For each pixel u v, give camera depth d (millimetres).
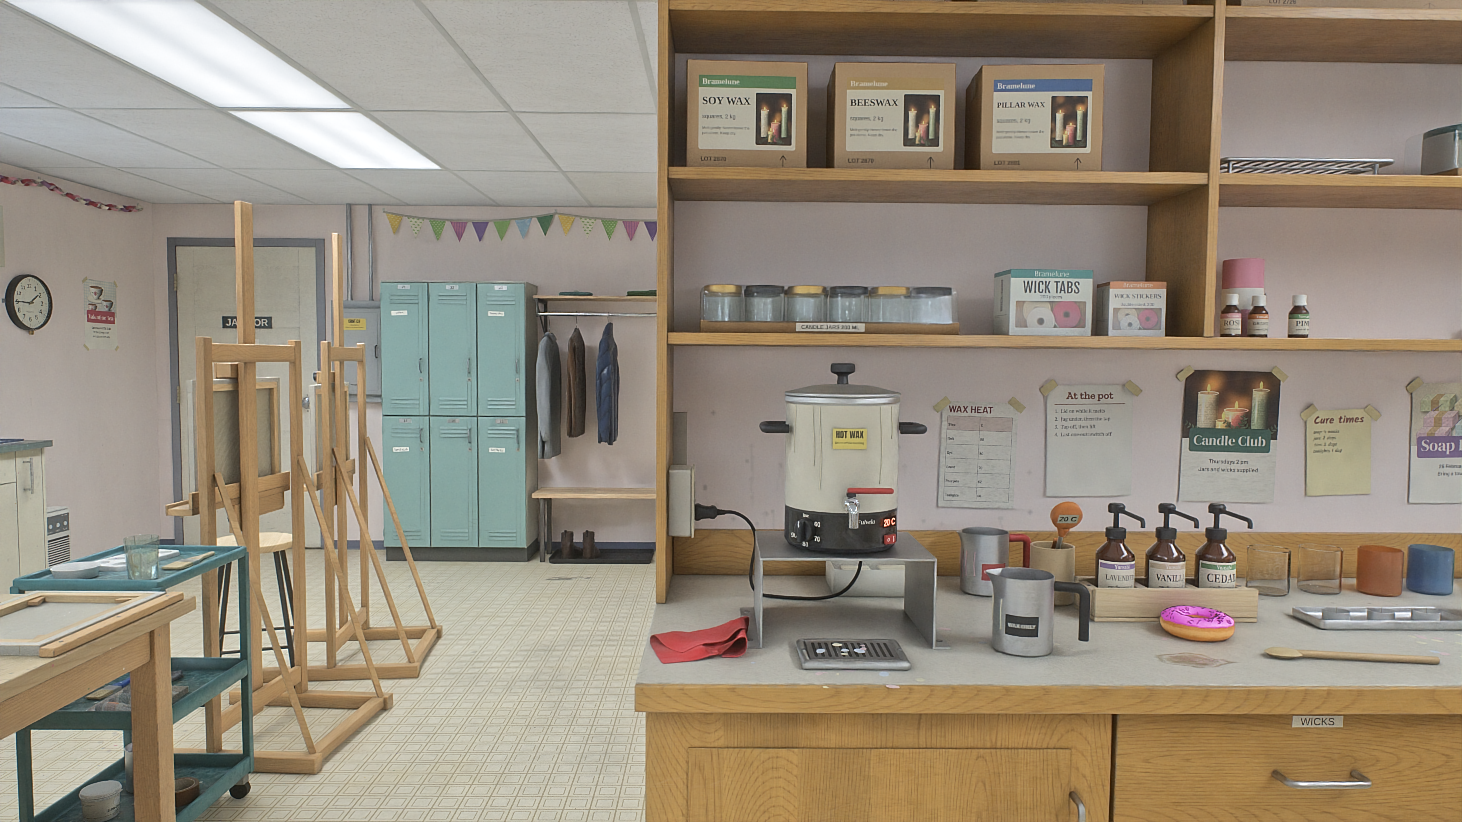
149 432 6162
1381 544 1830
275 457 3394
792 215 1799
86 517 5550
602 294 6233
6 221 4906
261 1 2628
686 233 1799
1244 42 1683
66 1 2643
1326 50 1721
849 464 1360
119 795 2479
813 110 1788
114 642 1877
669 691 1209
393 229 6186
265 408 3354
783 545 1446
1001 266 1809
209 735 2933
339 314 3937
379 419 6267
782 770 1252
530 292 5999
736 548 1817
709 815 1255
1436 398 1828
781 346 1791
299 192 5729
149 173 5154
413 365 5852
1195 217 1617
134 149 4548
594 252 6216
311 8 2680
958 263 1808
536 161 4769
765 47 1736
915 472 1831
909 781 1255
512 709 3477
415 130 4129
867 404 1357
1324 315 1821
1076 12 1557
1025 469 1833
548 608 4877
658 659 1309
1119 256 1810
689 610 1564
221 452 3094
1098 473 1830
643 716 3420
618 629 4512
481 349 5850
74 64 3211
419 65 3201
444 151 4550
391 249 6201
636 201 5976
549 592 5208
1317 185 1579
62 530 4853
